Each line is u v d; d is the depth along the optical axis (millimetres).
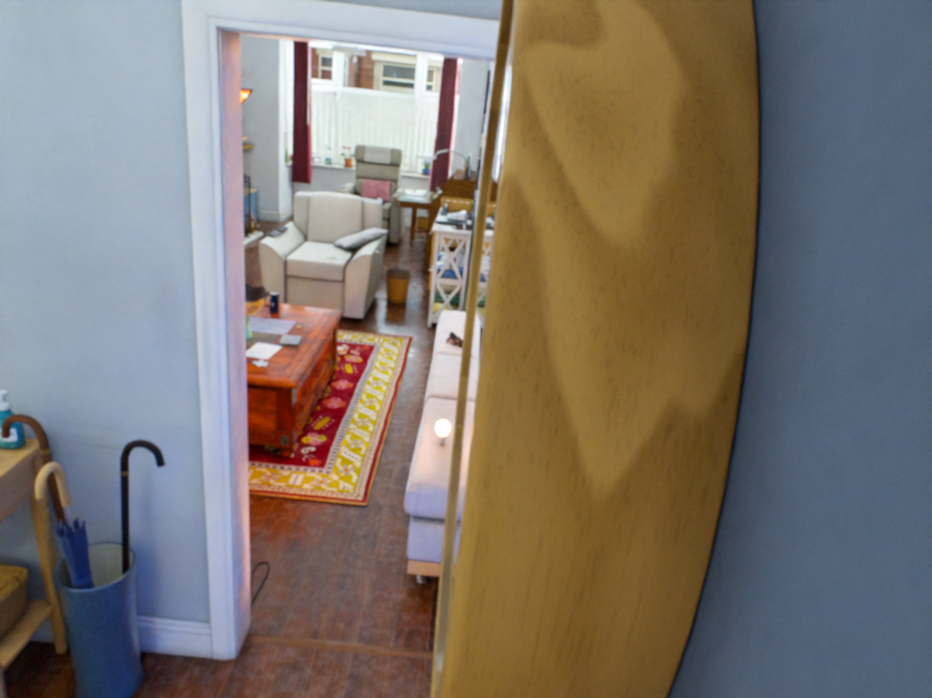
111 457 1901
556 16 226
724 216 211
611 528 218
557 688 245
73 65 1520
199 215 1619
